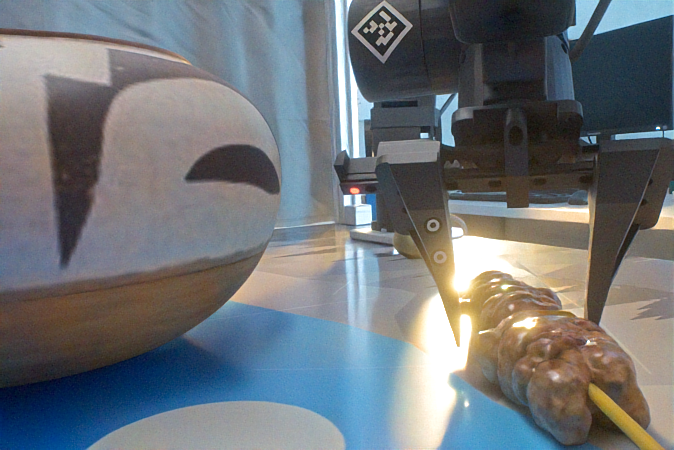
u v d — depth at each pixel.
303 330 0.313
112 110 0.199
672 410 0.197
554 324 0.205
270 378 0.244
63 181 0.186
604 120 1.921
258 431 0.195
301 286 0.428
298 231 0.791
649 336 0.277
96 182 0.192
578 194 1.560
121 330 0.221
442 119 4.811
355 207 0.829
